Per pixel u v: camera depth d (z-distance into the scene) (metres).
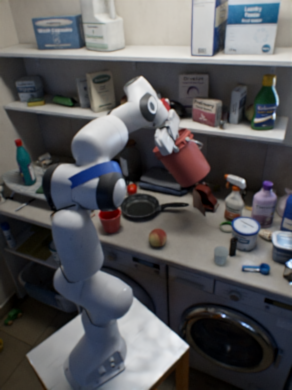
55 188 0.766
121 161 1.851
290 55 1.196
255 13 1.165
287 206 1.369
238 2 1.166
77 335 1.165
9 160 2.011
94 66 1.769
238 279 1.255
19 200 1.819
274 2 1.127
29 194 1.718
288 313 1.270
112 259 1.560
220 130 1.390
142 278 1.579
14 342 2.052
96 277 0.891
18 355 1.977
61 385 1.022
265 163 1.625
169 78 1.617
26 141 2.112
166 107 1.158
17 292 2.306
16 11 1.800
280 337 1.371
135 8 1.508
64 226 0.724
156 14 1.481
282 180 1.634
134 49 1.506
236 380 1.703
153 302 1.663
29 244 2.083
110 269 1.642
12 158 2.030
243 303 1.353
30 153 2.165
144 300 1.609
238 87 1.399
